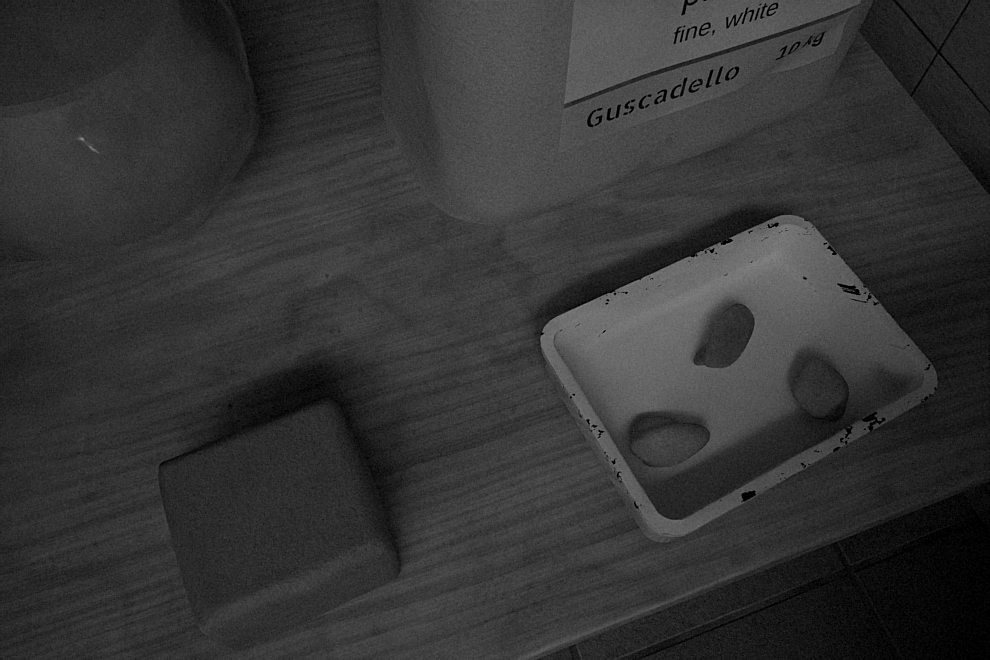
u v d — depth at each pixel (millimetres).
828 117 566
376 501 367
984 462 445
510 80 396
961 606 566
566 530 418
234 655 384
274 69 569
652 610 406
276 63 572
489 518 420
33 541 406
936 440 450
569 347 462
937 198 535
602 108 435
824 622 557
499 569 408
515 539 415
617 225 514
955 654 550
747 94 498
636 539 417
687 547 416
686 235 513
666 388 457
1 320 465
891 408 420
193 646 385
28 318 467
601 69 409
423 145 492
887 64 674
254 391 450
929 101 642
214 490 361
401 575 404
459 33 381
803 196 531
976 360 476
